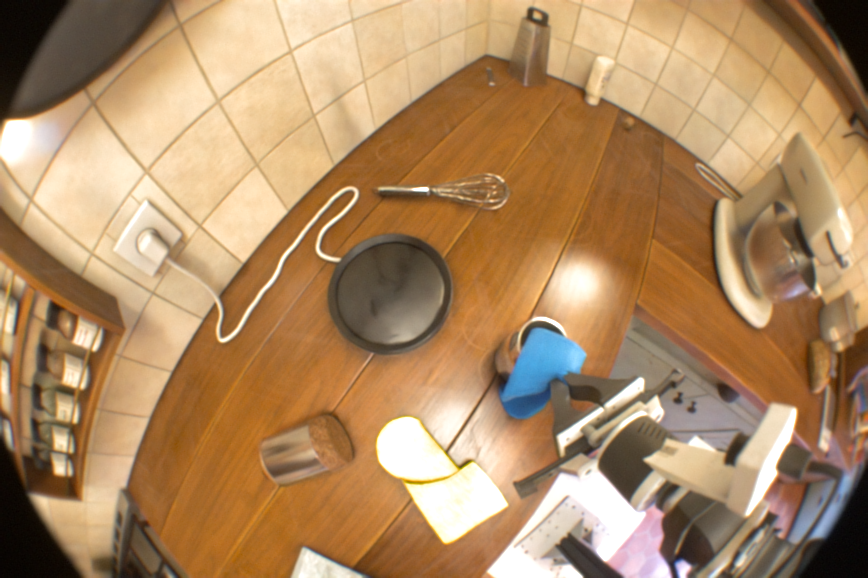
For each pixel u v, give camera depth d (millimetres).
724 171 527
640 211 481
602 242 452
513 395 260
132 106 144
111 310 192
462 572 253
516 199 488
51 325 94
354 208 486
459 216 474
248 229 420
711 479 71
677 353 494
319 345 390
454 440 339
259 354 383
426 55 542
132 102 141
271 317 407
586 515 575
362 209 485
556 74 681
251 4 189
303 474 263
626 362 675
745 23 165
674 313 394
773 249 265
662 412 168
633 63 502
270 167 396
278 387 364
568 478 640
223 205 350
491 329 397
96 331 158
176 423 324
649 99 556
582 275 427
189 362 372
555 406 221
